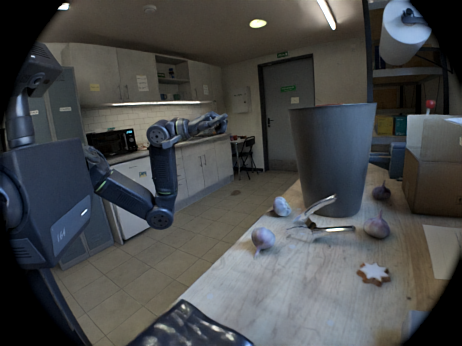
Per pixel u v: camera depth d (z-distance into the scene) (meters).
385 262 0.371
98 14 1.567
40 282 0.460
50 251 0.334
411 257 0.368
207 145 3.182
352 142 0.491
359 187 0.540
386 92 1.961
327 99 3.339
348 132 0.481
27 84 0.331
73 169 0.458
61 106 1.640
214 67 4.075
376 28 1.499
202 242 2.058
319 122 0.484
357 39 2.862
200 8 1.800
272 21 2.236
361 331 0.250
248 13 2.000
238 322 0.294
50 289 0.491
